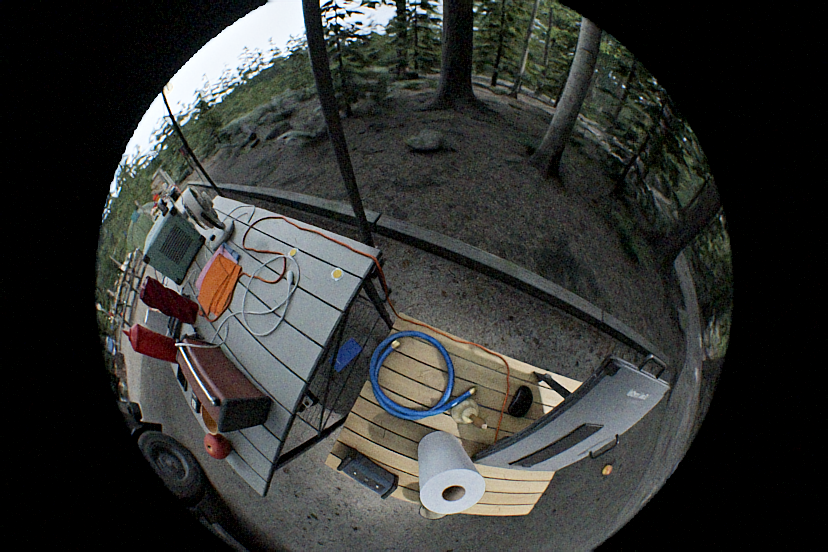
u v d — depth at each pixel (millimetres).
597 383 173
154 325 198
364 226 331
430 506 187
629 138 790
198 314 299
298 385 259
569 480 516
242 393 190
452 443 349
